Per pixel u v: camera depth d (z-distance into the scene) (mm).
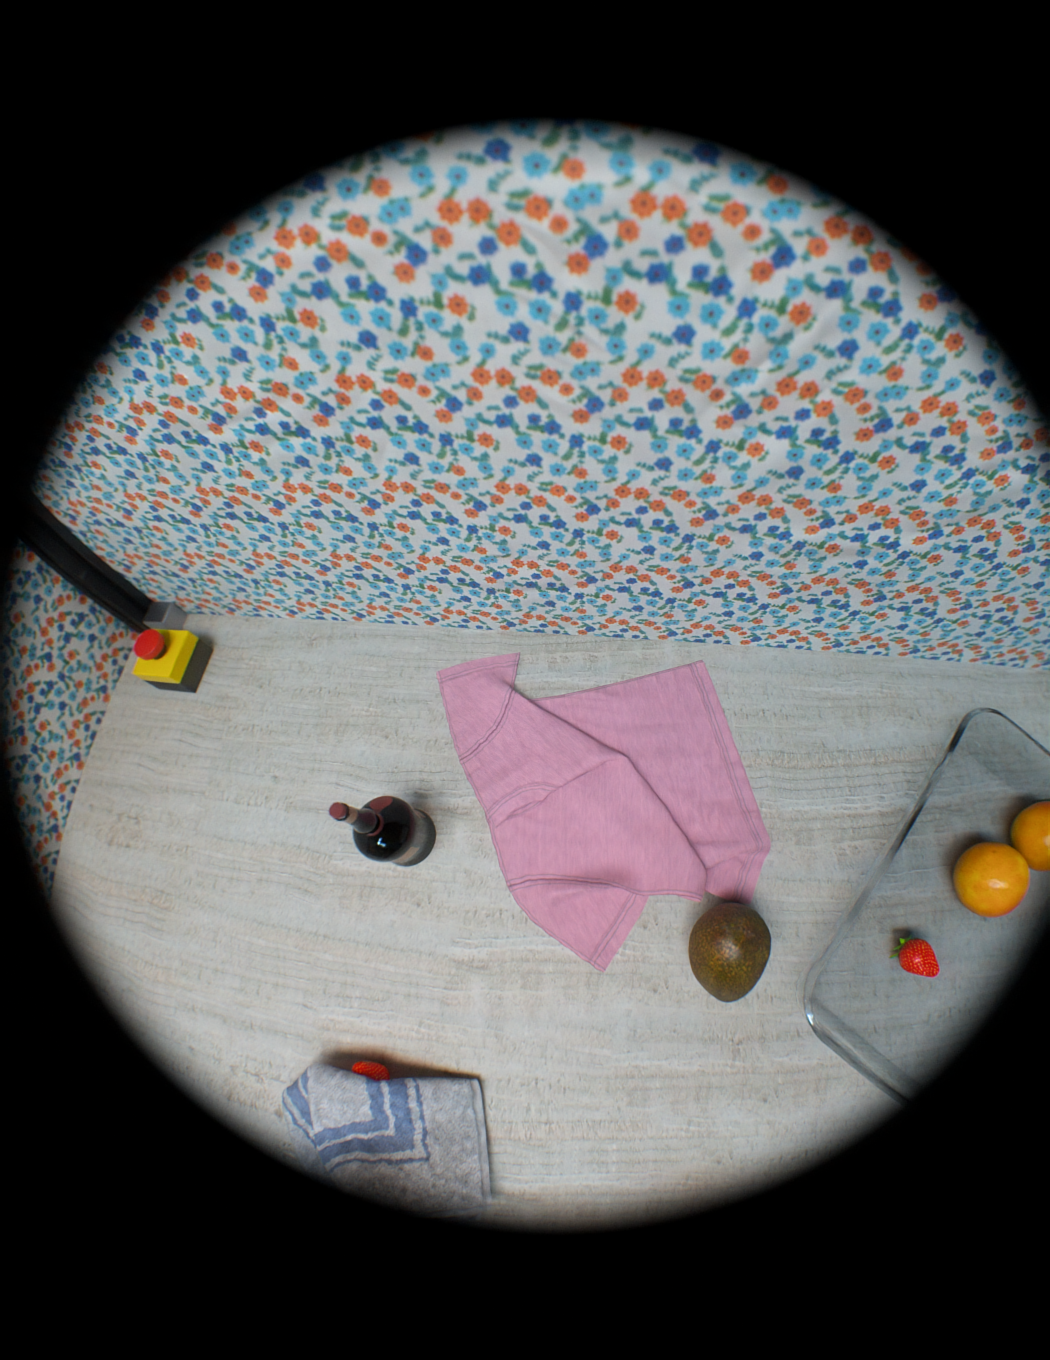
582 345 286
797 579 468
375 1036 438
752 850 478
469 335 286
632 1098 404
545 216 221
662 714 560
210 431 366
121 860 522
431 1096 389
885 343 253
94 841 533
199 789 556
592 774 529
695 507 400
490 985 454
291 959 471
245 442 376
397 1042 435
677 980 446
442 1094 393
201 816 542
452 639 624
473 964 463
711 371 291
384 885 500
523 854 504
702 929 409
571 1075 416
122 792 559
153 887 507
